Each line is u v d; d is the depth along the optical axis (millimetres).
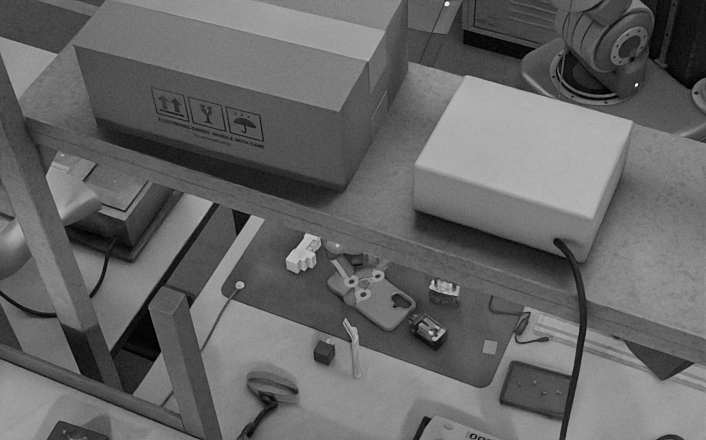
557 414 1842
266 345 1963
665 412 1853
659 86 1867
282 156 1207
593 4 1683
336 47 1180
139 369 2656
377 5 1220
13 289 2059
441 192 1148
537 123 1164
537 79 1888
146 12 1227
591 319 1111
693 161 1224
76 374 1430
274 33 1197
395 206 1201
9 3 3973
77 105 1314
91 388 1433
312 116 1143
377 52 1185
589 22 1757
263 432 1858
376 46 1178
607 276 1134
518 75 1912
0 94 1226
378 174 1230
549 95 1865
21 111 1270
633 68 1806
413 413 1869
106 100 1251
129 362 2669
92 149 1267
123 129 1279
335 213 1198
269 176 1234
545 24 3523
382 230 1181
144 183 2086
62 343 1982
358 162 1233
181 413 1371
